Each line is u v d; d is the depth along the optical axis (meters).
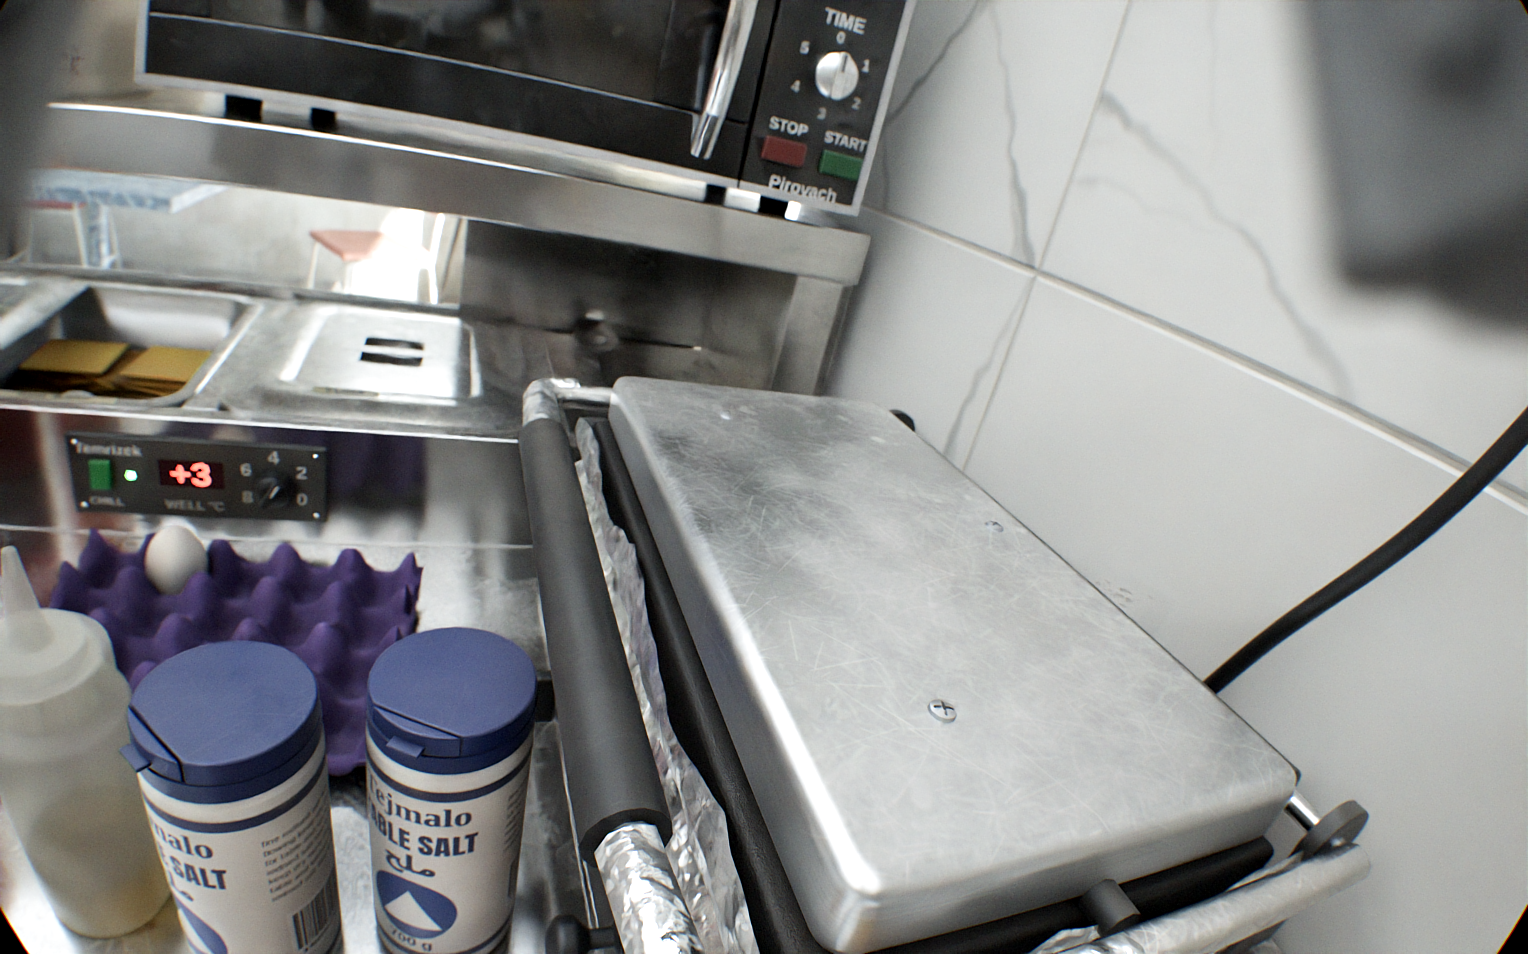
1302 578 0.327
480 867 0.327
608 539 0.380
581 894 0.411
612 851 0.195
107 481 0.540
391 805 0.302
